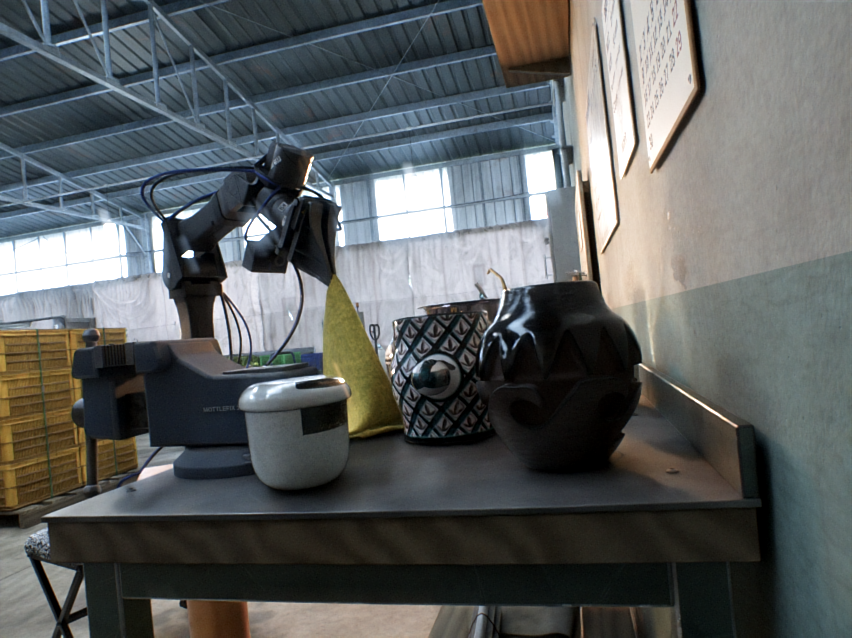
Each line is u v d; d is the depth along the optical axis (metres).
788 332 0.331
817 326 0.291
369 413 0.782
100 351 0.672
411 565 0.463
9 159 10.373
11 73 8.092
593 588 0.430
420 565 0.461
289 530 0.469
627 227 1.070
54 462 4.164
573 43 2.098
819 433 0.301
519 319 0.494
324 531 0.462
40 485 4.035
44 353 4.175
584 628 1.545
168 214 12.736
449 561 0.438
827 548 0.305
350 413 0.815
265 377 0.642
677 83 0.508
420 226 11.410
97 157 10.484
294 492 0.529
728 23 0.377
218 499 0.529
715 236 0.468
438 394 0.660
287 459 0.504
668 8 0.509
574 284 0.494
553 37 2.253
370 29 7.456
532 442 0.488
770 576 0.408
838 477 0.283
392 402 0.815
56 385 4.248
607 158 1.218
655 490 0.428
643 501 0.406
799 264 0.305
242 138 10.032
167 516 0.493
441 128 10.135
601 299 0.507
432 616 2.113
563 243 3.224
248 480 0.595
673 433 0.618
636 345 0.497
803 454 0.326
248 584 0.498
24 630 2.307
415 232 11.414
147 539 0.501
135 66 8.126
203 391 0.661
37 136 9.736
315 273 0.857
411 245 11.299
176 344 0.687
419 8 7.258
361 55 8.134
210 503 0.517
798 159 0.293
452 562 0.438
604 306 0.503
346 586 0.476
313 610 2.252
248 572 0.497
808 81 0.272
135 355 0.661
